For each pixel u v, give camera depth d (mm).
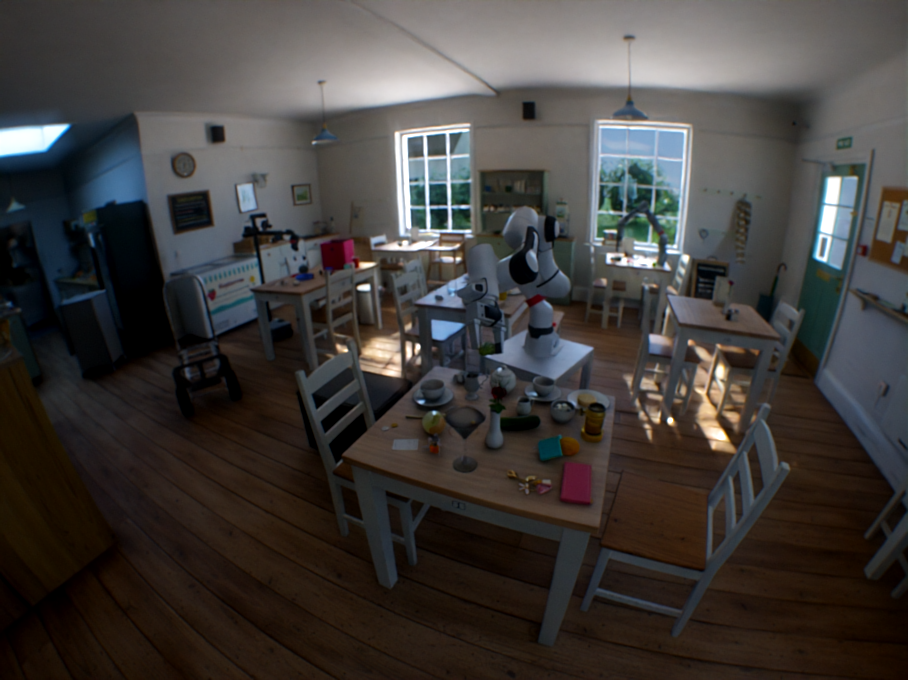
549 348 1785
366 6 1969
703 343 3752
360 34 2426
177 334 4328
